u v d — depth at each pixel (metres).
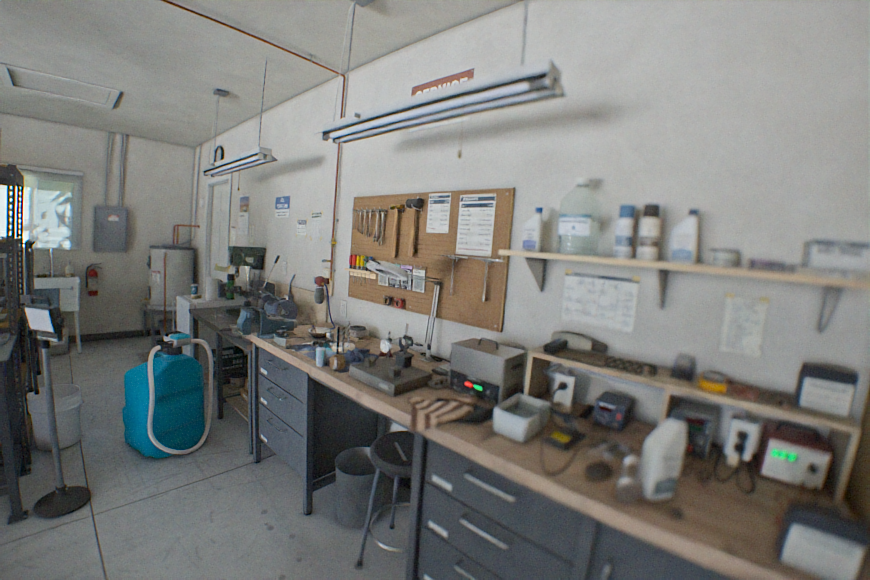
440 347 1.997
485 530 1.138
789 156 1.027
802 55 0.979
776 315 1.067
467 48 1.837
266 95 2.991
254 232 3.550
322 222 2.732
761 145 1.077
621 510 0.828
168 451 2.162
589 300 1.472
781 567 0.626
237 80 2.691
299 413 1.897
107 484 1.841
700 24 1.164
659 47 1.261
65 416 2.077
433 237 1.983
